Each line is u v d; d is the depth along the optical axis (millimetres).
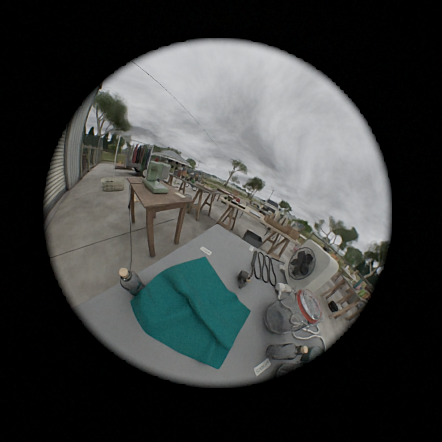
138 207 1346
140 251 721
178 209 2048
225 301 158
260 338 67
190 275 204
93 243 352
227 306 148
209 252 321
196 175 2004
